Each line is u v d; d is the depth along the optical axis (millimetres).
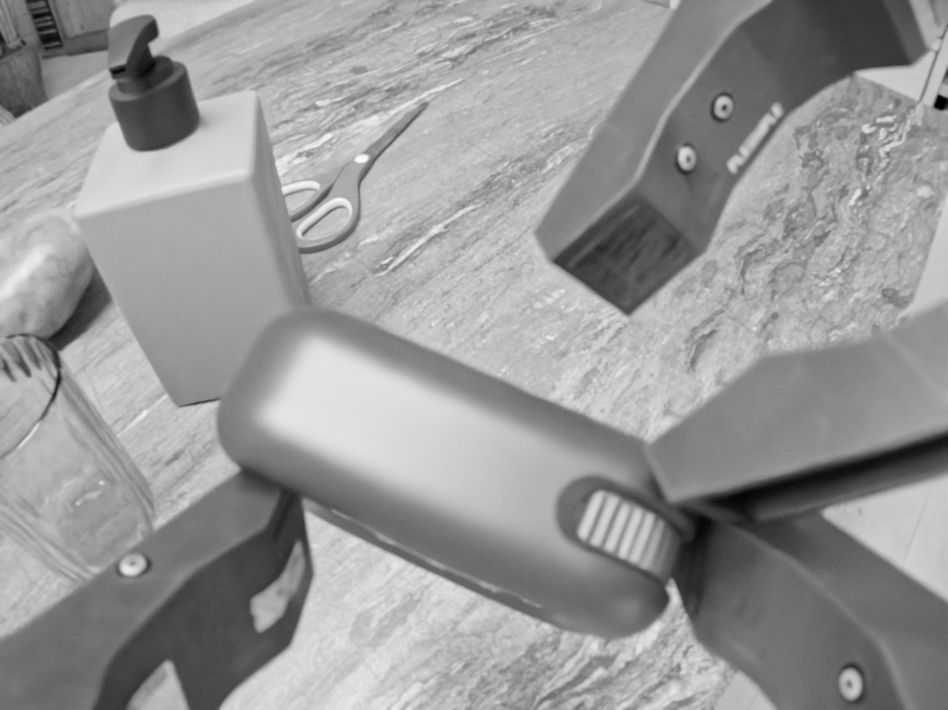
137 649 70
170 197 232
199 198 236
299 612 107
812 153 467
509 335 347
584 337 344
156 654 73
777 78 107
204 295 271
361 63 581
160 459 299
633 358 334
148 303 266
